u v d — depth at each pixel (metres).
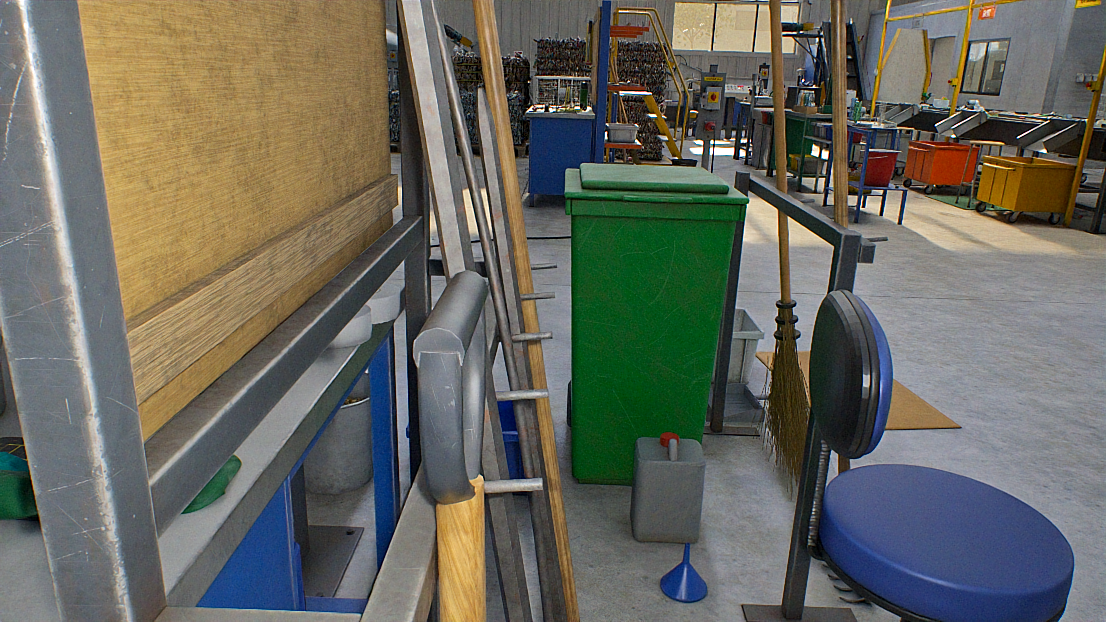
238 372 0.596
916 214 7.276
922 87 11.780
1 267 0.352
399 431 2.611
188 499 0.484
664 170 2.279
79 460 0.382
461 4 17.707
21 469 0.687
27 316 0.359
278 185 0.750
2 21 0.319
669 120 15.634
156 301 0.532
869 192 7.145
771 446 2.467
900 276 4.925
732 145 14.005
